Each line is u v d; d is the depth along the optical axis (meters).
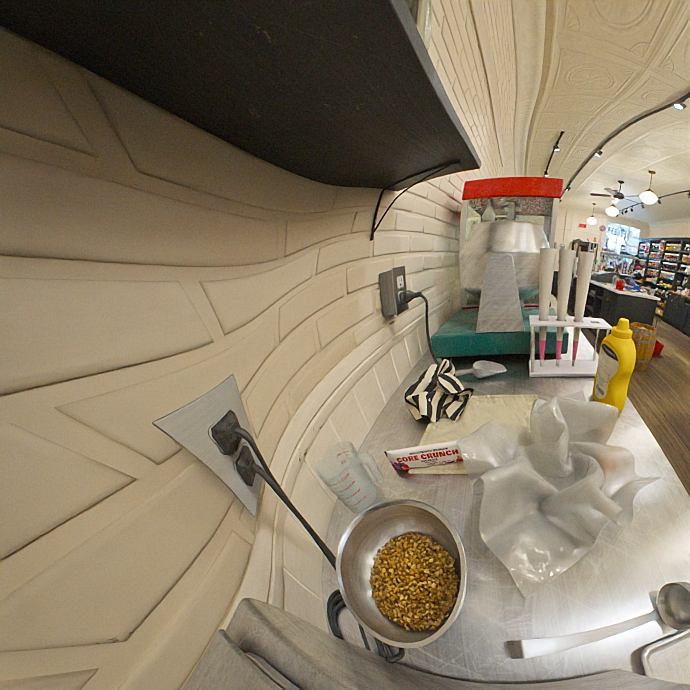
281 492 0.057
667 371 3.059
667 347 3.986
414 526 0.215
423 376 0.439
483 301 0.527
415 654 0.120
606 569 0.245
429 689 0.051
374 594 0.140
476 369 0.521
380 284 0.330
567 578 0.233
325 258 0.113
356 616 0.086
